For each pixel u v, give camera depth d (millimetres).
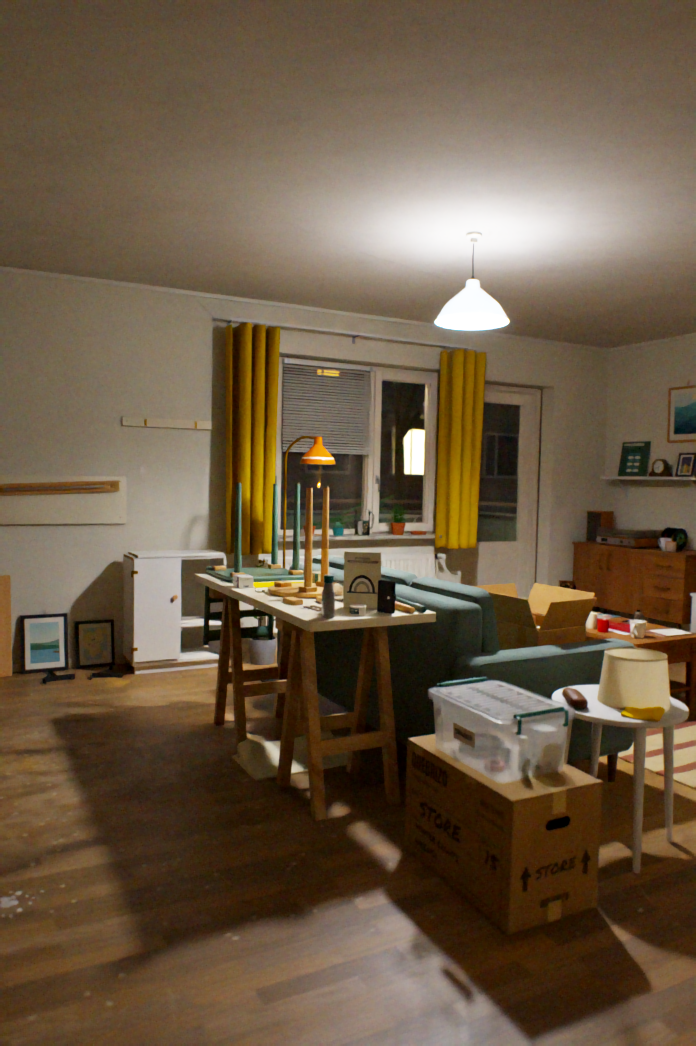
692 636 4137
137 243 4083
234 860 2457
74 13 2028
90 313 4825
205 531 5265
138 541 5054
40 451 4736
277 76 2347
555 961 1957
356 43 2157
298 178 3158
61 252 4266
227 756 3387
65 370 4776
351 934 2064
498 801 2105
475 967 1929
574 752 2984
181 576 5204
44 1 1974
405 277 4672
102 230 3872
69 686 4445
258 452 5108
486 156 2900
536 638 3122
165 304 5043
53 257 4366
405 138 2763
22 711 3950
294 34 2118
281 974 1886
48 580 4803
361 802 2930
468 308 3677
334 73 2323
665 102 2442
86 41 2163
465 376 5910
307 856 2495
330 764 3298
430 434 6249
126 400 4963
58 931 2038
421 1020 1730
